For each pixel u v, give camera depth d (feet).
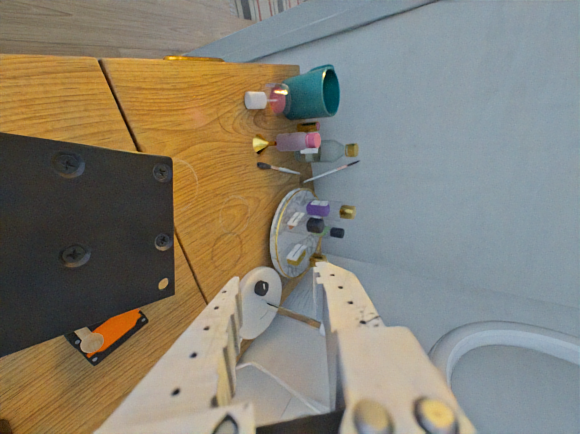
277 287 1.654
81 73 0.715
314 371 1.489
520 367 1.330
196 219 1.110
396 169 1.784
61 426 0.781
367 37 1.507
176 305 1.079
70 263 0.376
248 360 1.624
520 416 1.146
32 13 2.211
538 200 1.433
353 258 2.401
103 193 0.397
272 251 1.541
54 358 0.744
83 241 0.383
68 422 0.795
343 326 0.225
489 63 1.279
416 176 1.733
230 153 1.231
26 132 0.638
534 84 1.229
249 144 1.337
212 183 1.161
